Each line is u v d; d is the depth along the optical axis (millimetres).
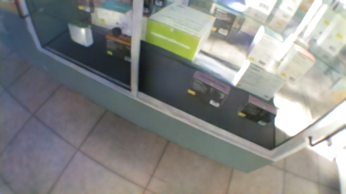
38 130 718
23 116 735
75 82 745
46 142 695
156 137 858
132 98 625
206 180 761
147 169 745
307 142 414
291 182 809
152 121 695
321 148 1020
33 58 795
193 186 733
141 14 357
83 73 645
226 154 660
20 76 887
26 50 764
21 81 866
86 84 706
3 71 872
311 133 380
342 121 302
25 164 593
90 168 685
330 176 865
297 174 849
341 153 1028
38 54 722
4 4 596
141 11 349
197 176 768
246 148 568
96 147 754
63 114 814
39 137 698
